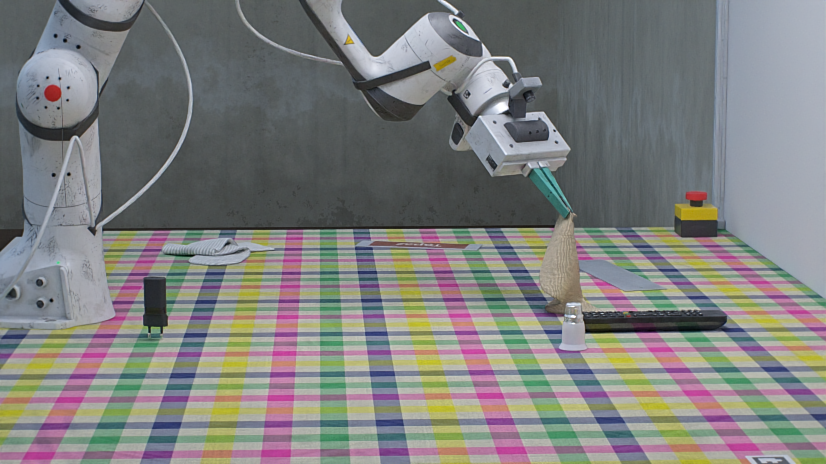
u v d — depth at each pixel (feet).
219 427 6.923
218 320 8.908
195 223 26.835
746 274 10.158
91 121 8.641
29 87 8.427
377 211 26.945
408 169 26.879
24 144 8.701
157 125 26.603
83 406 7.236
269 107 26.648
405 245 11.097
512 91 9.114
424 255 10.786
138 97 26.532
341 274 10.161
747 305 9.279
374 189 26.896
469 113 9.223
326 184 26.850
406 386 7.572
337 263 10.514
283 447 6.647
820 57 9.497
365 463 6.442
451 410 7.180
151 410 7.176
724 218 11.805
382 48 26.607
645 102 19.713
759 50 10.823
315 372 7.821
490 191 26.986
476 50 9.192
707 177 16.647
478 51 9.215
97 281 8.869
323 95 26.662
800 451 6.586
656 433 6.836
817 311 9.123
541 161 9.125
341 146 26.781
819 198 9.540
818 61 9.536
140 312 9.102
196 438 6.767
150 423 6.979
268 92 26.616
